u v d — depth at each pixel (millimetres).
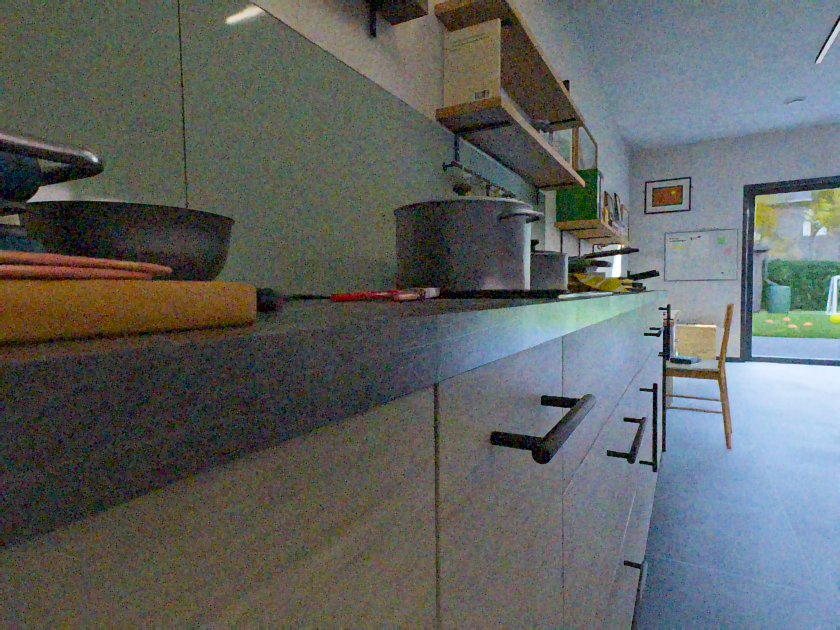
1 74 592
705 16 3362
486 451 328
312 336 144
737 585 1563
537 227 2659
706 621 1396
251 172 919
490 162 2019
